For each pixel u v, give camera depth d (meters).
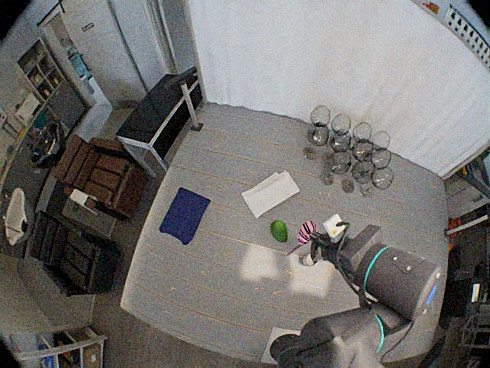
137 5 0.909
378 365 0.121
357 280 0.283
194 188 0.912
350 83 0.730
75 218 1.724
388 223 0.834
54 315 1.154
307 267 0.769
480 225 1.584
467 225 0.585
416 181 0.933
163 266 0.766
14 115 0.985
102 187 1.391
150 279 0.738
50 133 1.196
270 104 1.056
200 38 0.712
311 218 0.855
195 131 1.050
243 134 1.037
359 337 0.159
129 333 1.272
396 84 0.611
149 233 0.823
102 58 1.445
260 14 0.546
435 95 0.525
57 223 1.099
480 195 0.937
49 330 0.621
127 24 1.101
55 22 1.226
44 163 1.019
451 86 0.416
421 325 0.574
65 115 2.012
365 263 0.274
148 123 1.247
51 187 1.894
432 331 0.532
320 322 0.195
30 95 1.134
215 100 1.126
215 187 0.914
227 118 1.085
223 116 1.092
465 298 0.625
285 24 0.572
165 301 0.702
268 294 0.727
